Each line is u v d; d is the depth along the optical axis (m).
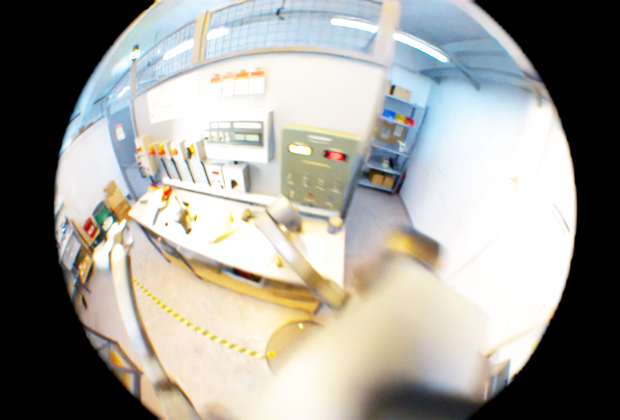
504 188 0.631
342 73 0.495
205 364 0.710
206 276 1.218
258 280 1.257
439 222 1.669
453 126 1.409
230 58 0.452
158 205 0.820
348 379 0.059
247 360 0.874
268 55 0.457
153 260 1.276
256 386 0.694
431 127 1.944
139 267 1.118
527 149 0.323
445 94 1.440
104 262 0.129
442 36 0.730
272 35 1.595
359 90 0.534
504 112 0.519
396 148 2.508
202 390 0.472
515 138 0.476
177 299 1.083
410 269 0.127
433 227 1.778
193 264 1.265
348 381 0.058
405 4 0.448
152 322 0.758
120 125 0.624
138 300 0.832
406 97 1.783
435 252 0.195
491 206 0.778
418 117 2.277
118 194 1.318
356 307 0.109
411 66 1.666
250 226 0.882
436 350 0.067
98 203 0.922
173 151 0.728
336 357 0.072
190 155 0.736
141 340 0.123
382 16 0.274
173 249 0.929
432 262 0.189
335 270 0.795
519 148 0.411
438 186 1.780
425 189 2.100
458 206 1.352
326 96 0.574
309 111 0.629
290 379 0.062
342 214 1.007
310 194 0.819
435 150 1.870
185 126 0.700
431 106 1.871
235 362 0.828
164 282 1.152
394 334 0.083
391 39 0.348
